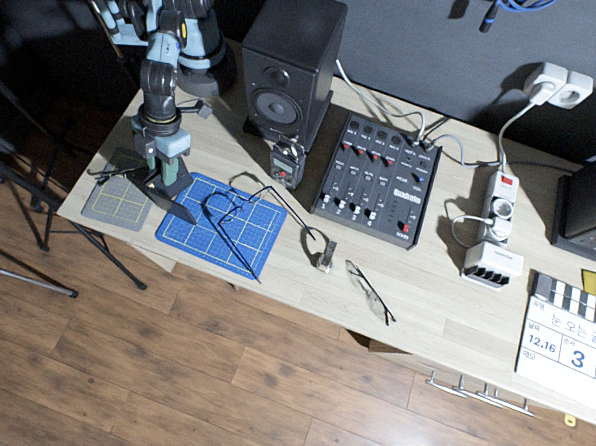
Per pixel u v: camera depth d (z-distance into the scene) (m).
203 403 1.317
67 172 1.573
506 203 0.823
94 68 1.439
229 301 1.447
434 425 1.358
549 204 0.874
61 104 1.684
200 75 0.848
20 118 1.545
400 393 1.386
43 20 1.269
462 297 0.777
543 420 1.398
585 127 0.870
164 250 0.755
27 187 0.969
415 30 0.801
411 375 1.412
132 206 0.779
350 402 1.360
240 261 0.758
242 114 0.885
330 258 0.734
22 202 1.511
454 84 0.893
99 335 1.364
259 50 0.630
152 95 0.560
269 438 1.297
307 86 0.656
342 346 1.426
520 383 0.727
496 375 0.728
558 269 0.818
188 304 1.430
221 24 0.989
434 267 0.794
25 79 1.514
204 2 0.696
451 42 0.796
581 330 0.769
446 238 0.820
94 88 1.593
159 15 0.562
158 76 0.533
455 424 1.366
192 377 1.343
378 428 1.339
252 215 0.795
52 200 1.071
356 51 0.909
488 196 0.845
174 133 0.616
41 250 1.451
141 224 0.767
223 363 1.368
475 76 0.852
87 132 1.647
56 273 1.426
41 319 1.365
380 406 1.365
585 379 0.735
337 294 0.755
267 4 0.665
